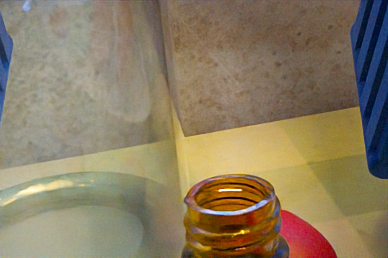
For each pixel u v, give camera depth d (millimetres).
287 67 334
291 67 334
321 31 327
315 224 261
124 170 318
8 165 350
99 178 315
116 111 340
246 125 345
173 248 264
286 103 341
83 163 329
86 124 342
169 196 294
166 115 342
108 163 325
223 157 312
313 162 297
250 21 324
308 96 340
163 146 330
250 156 309
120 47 327
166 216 282
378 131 89
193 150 322
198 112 342
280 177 291
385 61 87
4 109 338
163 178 306
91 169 323
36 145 346
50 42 325
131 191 302
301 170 293
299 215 267
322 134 314
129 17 321
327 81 337
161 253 262
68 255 271
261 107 342
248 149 314
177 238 268
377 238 249
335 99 341
